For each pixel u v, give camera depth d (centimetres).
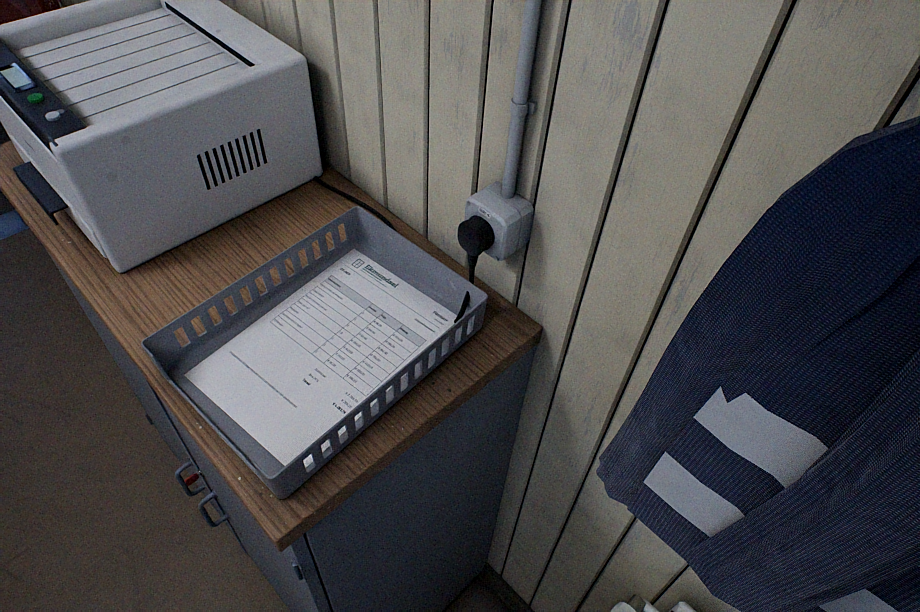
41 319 216.3
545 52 62.3
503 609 160.5
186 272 90.6
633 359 76.7
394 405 77.3
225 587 161.3
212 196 92.8
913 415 39.5
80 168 76.7
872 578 50.4
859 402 45.1
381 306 86.4
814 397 47.2
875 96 43.4
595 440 91.9
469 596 162.3
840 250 39.1
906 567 47.4
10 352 206.8
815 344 44.4
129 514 172.8
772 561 56.4
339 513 74.6
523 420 105.1
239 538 150.5
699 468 60.2
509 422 102.5
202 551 167.0
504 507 130.7
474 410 87.5
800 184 39.5
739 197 54.9
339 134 101.0
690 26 50.3
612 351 78.6
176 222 91.0
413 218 97.6
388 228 88.0
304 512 67.9
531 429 104.6
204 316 79.5
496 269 88.0
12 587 159.2
